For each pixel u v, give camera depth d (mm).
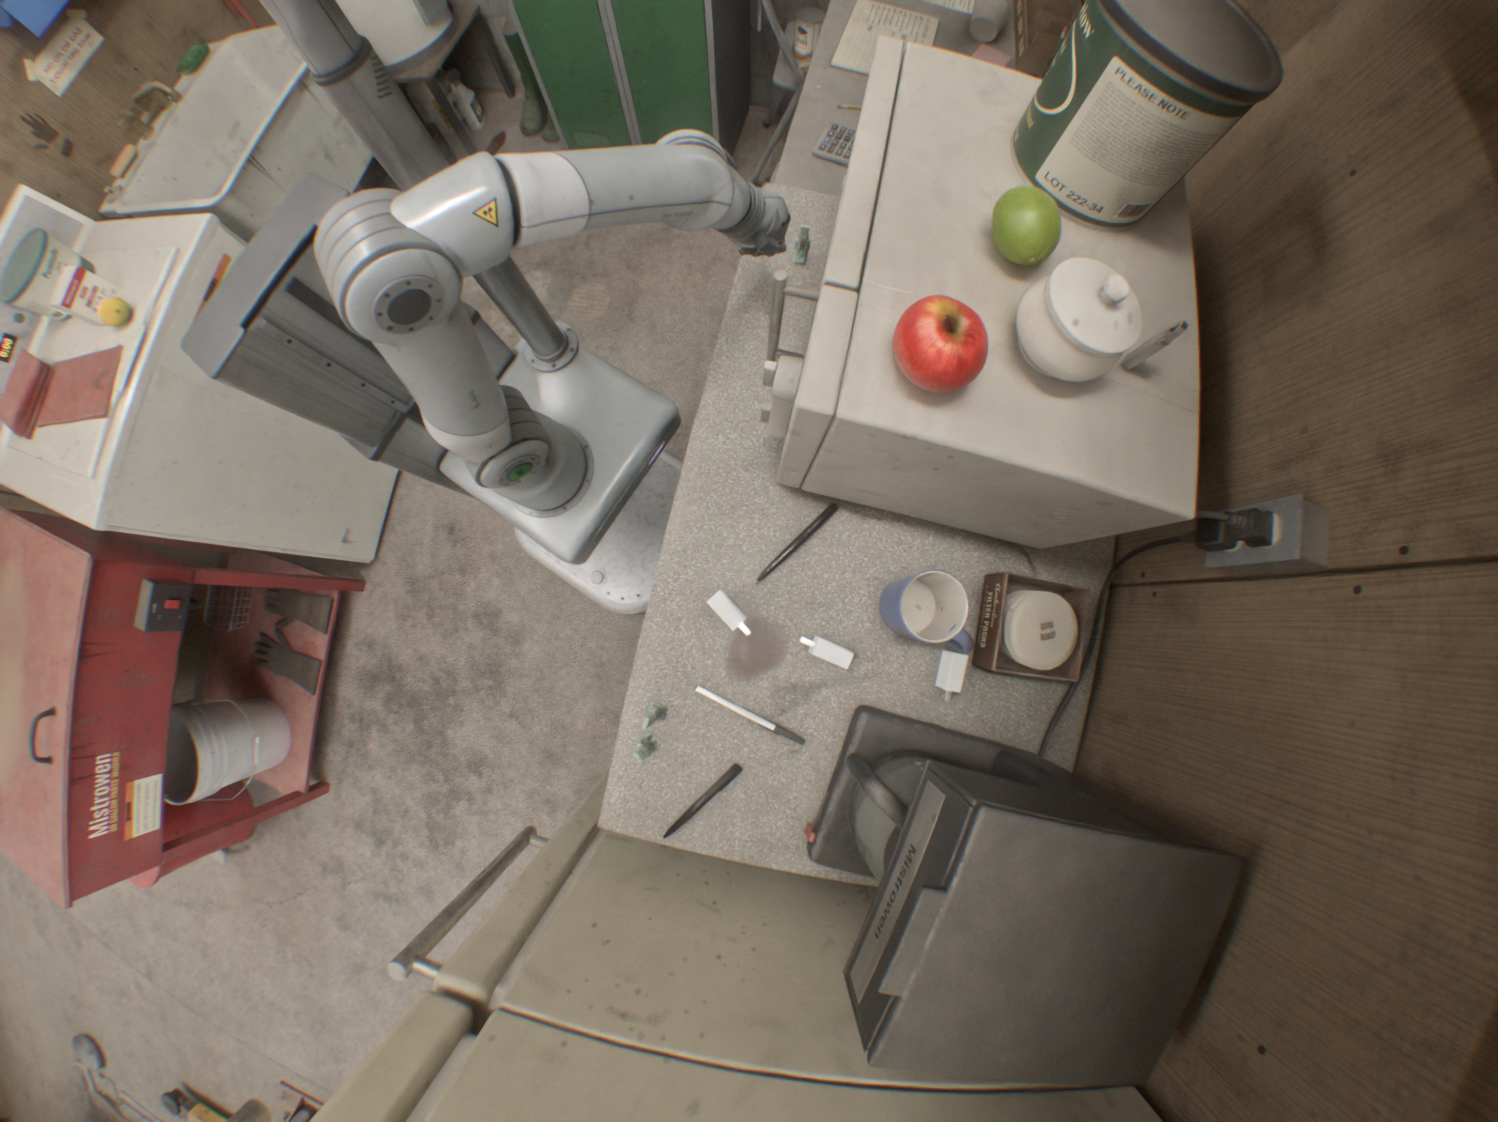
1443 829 186
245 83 928
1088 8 251
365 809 1439
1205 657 448
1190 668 465
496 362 735
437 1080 249
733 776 589
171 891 1379
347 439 610
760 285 666
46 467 637
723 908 560
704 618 619
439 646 1500
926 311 313
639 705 608
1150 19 223
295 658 1364
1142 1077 249
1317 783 289
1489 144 172
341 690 1482
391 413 605
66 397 633
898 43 414
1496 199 176
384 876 1414
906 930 269
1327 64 303
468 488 744
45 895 1341
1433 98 206
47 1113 1147
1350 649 291
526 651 1499
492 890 1416
